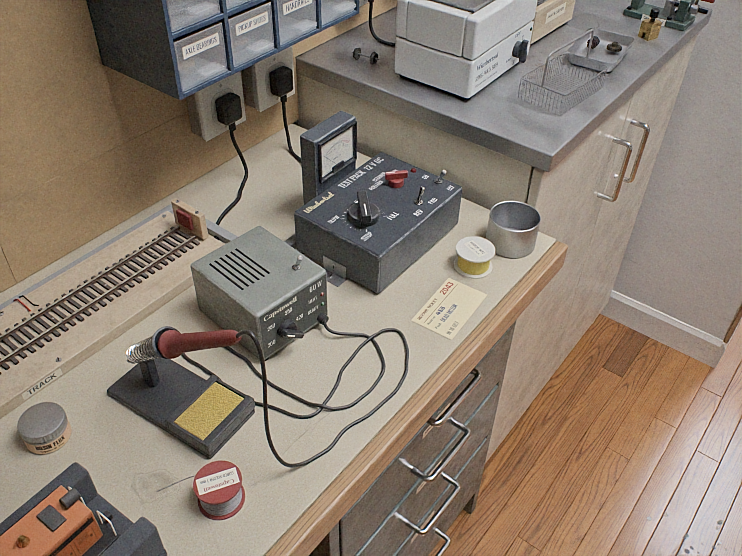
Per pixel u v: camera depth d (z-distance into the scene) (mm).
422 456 1066
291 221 1068
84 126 936
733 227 1662
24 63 834
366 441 778
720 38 1464
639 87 1207
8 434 778
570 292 1510
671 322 1901
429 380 843
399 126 1151
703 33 1480
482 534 1529
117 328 879
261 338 826
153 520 705
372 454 766
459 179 1131
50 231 963
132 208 1063
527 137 1029
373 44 1256
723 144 1575
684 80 1555
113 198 1026
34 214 932
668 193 1720
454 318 919
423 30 1078
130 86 967
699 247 1744
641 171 1564
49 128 896
